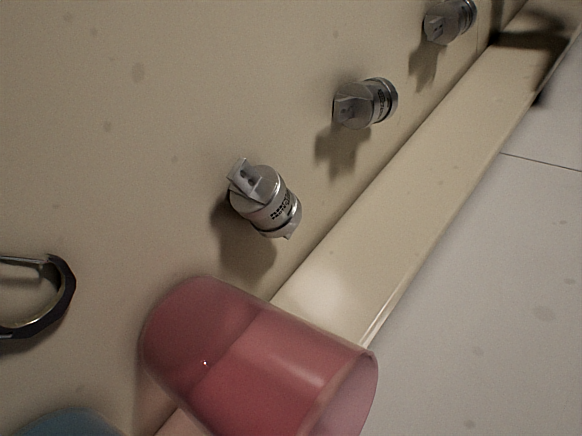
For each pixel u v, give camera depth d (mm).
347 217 335
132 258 203
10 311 167
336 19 263
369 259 303
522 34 466
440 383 249
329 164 305
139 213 198
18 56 144
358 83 272
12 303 167
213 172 225
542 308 267
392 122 356
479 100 402
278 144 257
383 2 295
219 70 208
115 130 178
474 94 410
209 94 208
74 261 181
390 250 304
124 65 172
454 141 370
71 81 159
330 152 301
